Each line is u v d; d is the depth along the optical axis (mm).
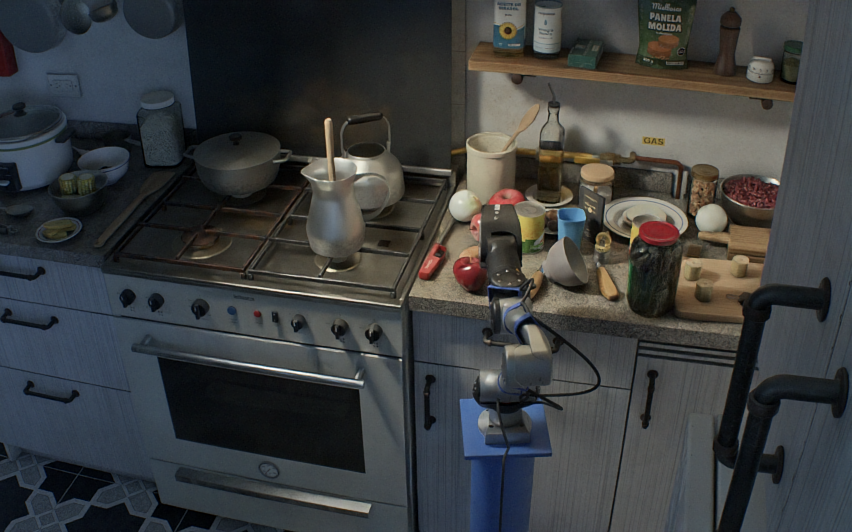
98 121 2833
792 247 646
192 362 2352
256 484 2533
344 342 2201
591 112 2448
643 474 2270
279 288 2166
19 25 2608
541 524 2445
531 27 2363
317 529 2586
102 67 2725
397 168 2408
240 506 2615
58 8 2581
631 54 2332
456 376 2241
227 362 2241
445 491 2460
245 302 2210
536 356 1467
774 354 669
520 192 2519
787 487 549
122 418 2624
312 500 2484
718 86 2173
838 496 422
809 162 611
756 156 2397
